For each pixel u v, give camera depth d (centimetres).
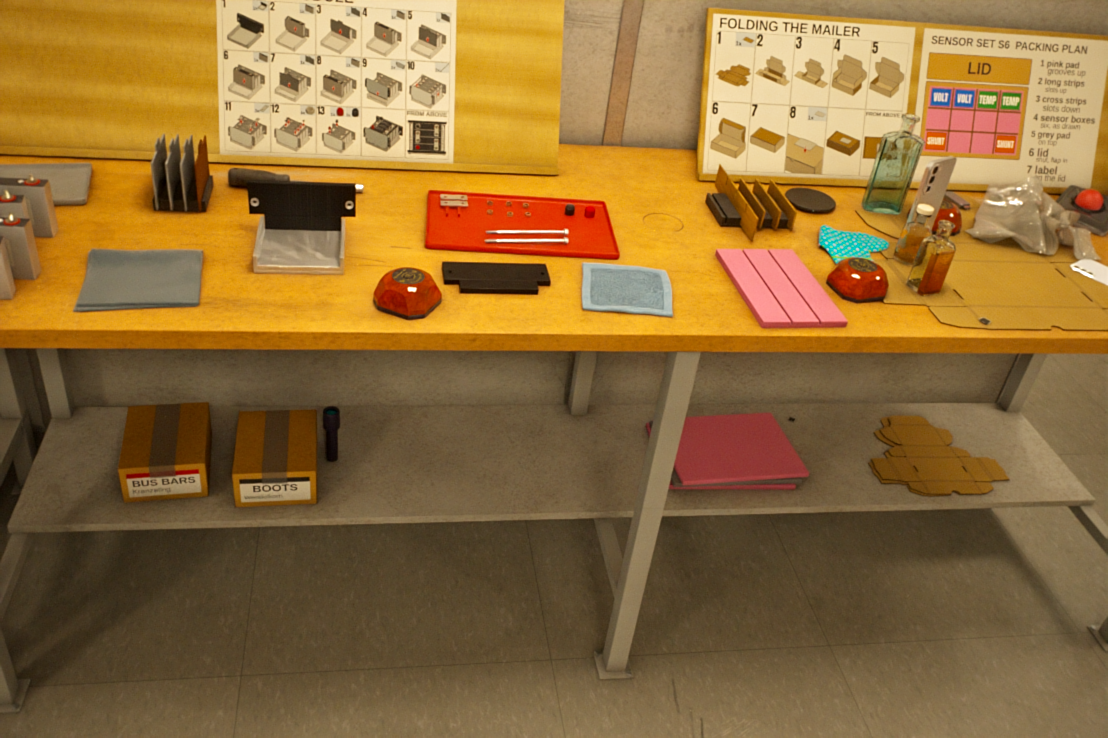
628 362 238.8
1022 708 203.8
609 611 213.4
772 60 192.1
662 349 147.9
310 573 213.2
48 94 171.2
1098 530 223.8
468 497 207.8
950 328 156.8
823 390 253.1
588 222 173.3
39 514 191.2
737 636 211.4
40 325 131.7
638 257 165.2
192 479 196.5
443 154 184.8
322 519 198.3
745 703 197.5
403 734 183.8
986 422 250.4
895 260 173.8
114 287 140.3
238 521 195.4
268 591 208.0
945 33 197.2
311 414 210.6
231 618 201.3
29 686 183.7
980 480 229.8
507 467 216.9
